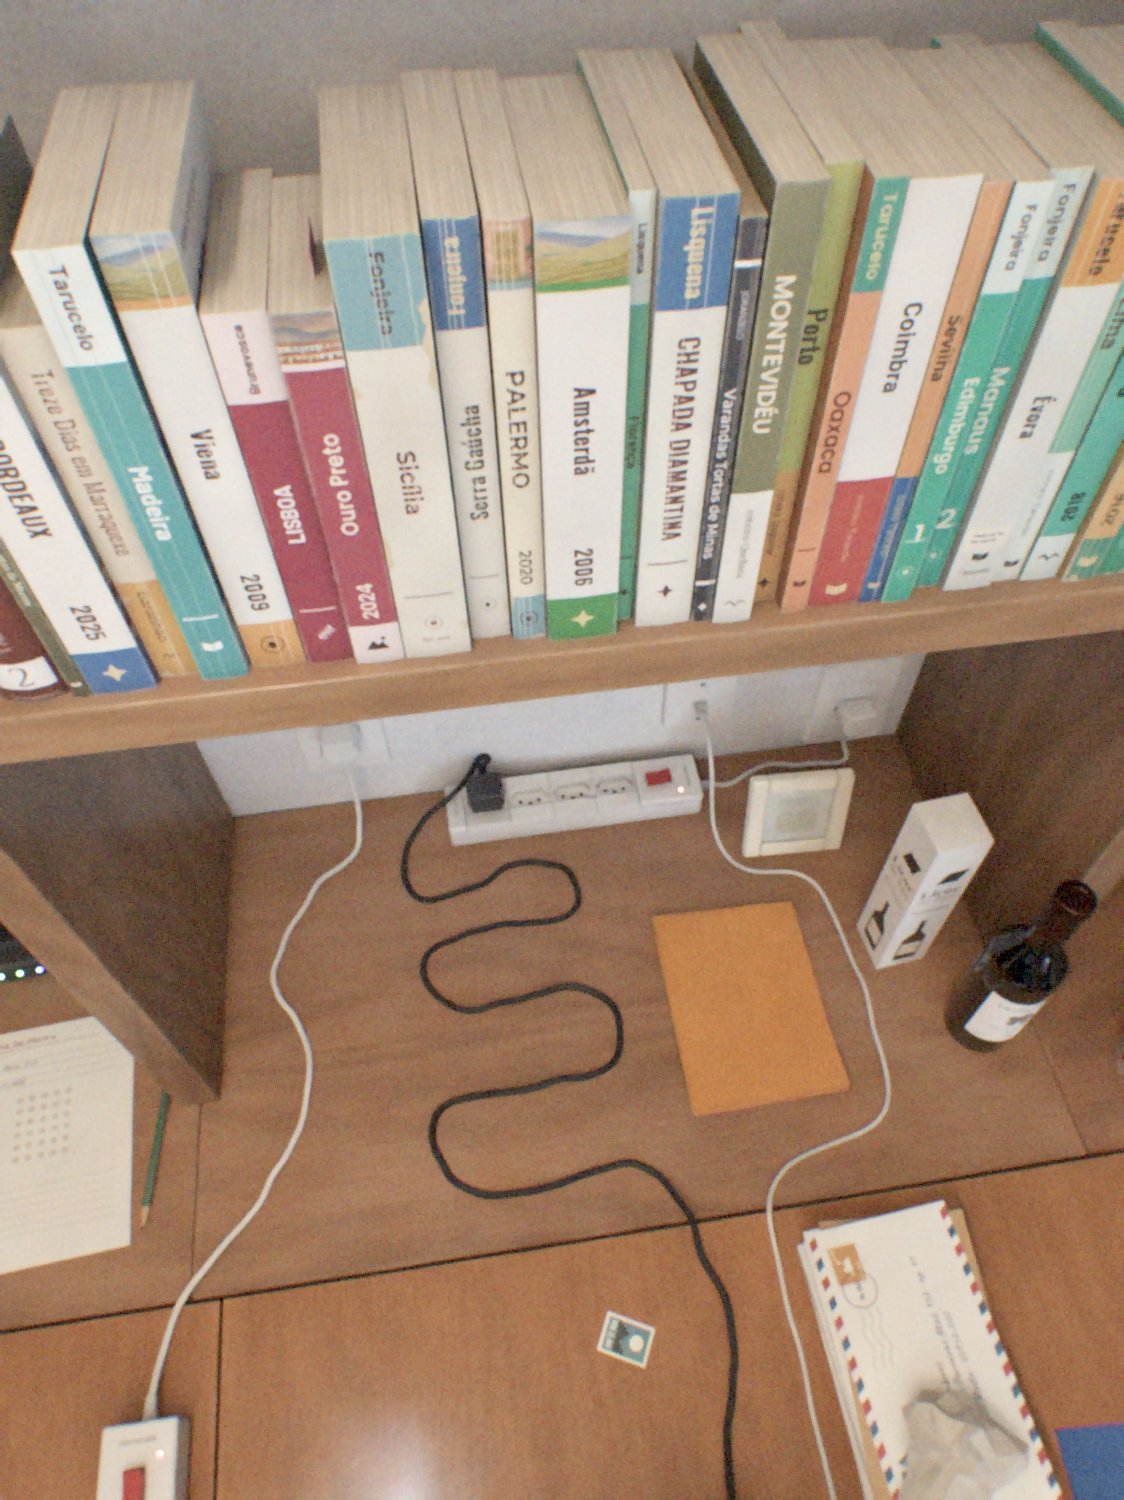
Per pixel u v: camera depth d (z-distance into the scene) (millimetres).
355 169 386
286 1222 868
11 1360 801
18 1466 761
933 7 582
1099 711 769
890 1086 930
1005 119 407
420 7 547
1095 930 1017
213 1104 925
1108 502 516
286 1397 786
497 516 477
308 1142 906
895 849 898
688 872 1059
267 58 555
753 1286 828
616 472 456
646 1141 904
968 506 517
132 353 390
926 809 845
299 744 1025
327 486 439
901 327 421
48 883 629
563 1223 866
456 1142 905
